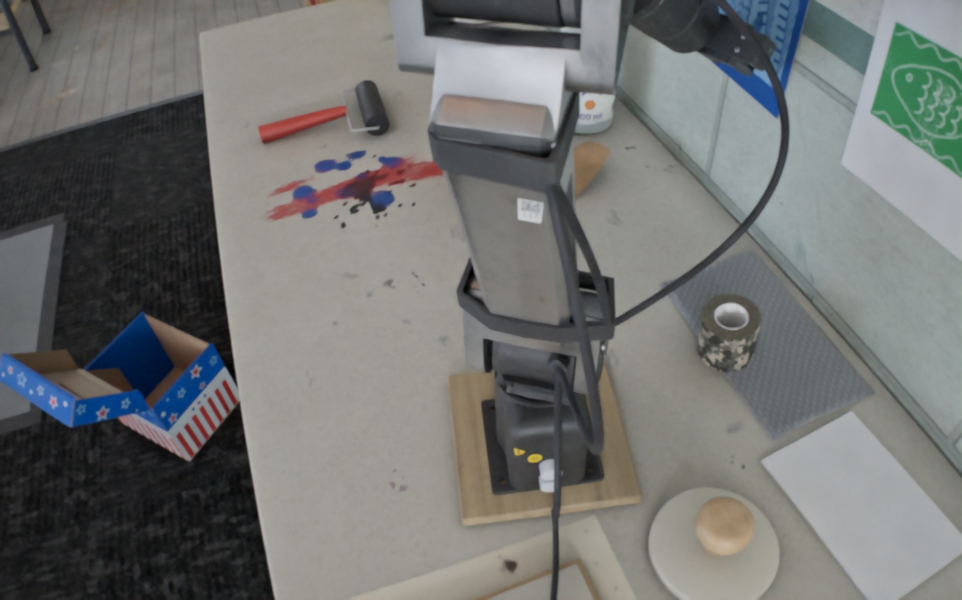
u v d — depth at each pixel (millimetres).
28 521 1372
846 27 537
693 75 776
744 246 748
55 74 2851
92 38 3088
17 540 1339
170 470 1463
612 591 497
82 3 3439
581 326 286
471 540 531
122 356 1494
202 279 1880
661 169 848
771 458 563
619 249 752
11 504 1400
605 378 619
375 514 549
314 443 597
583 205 805
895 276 567
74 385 1312
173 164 2280
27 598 1250
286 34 1162
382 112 911
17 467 1468
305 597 501
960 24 432
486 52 270
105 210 2124
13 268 1949
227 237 793
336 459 585
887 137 530
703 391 619
